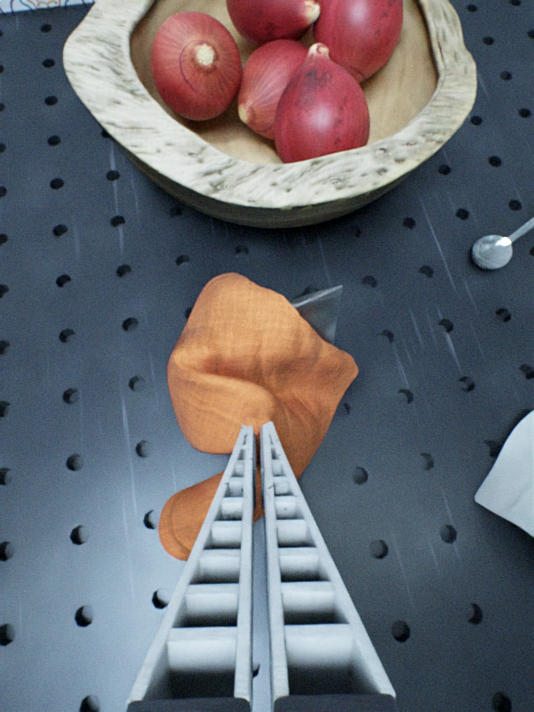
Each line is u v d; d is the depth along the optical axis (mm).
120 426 332
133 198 399
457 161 418
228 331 188
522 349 357
